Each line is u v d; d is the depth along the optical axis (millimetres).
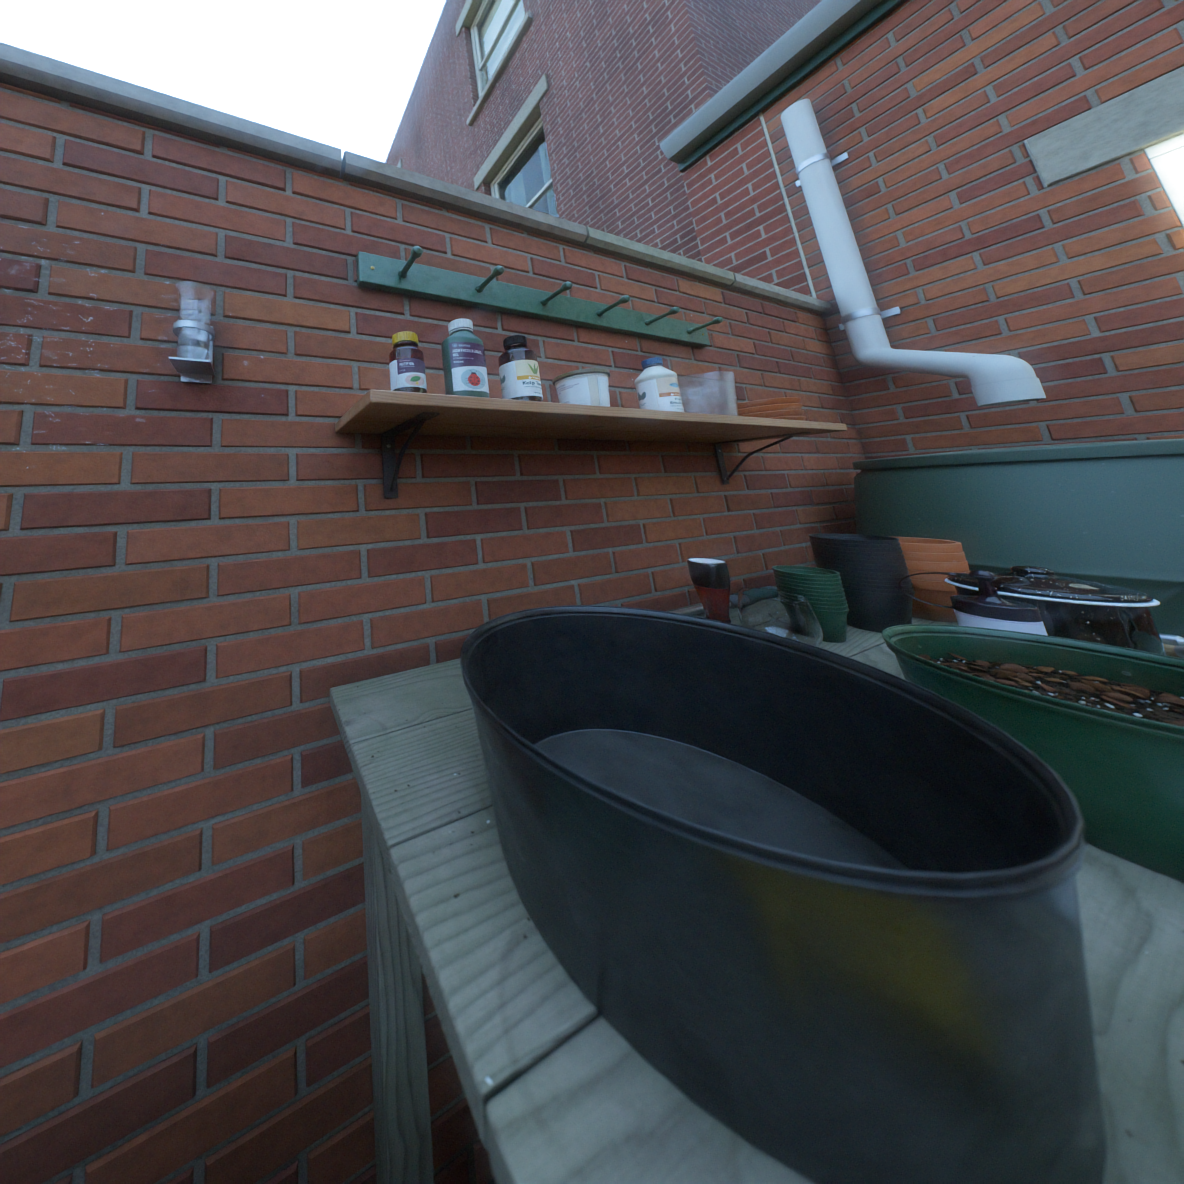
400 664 551
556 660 397
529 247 829
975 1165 121
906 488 814
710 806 285
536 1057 164
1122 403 868
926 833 226
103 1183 355
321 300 617
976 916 125
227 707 462
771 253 1461
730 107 1511
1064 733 251
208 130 584
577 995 183
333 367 602
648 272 978
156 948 401
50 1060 357
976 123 1043
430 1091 463
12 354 452
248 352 560
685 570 814
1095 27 895
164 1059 388
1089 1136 128
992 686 276
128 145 549
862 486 922
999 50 1012
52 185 503
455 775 328
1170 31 822
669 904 152
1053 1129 123
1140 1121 142
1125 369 863
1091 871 231
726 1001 143
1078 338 915
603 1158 139
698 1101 148
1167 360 823
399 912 397
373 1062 395
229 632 479
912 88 1148
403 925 396
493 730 228
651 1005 158
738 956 141
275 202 620
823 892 132
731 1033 142
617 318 862
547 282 826
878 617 590
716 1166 136
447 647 581
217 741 452
